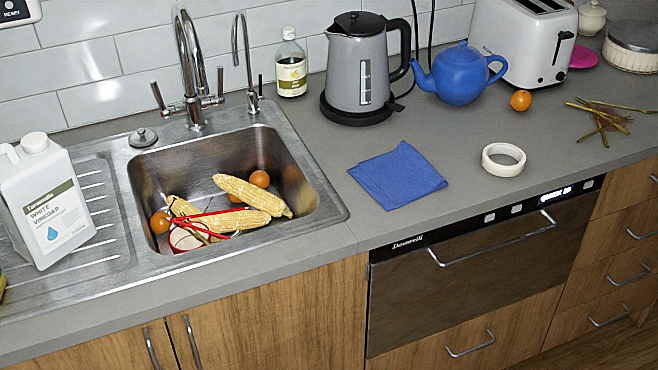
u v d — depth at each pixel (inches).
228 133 55.46
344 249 44.73
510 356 69.97
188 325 43.06
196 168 56.16
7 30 48.96
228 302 44.82
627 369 76.36
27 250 41.86
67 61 52.48
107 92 55.69
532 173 50.47
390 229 45.77
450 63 55.59
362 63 52.49
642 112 57.04
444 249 51.44
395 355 59.25
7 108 52.85
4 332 39.08
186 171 55.92
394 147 53.38
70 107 55.13
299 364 53.56
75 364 42.44
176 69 57.04
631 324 81.54
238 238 45.14
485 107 57.93
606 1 73.78
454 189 49.09
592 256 63.06
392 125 55.88
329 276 47.64
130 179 50.63
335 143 53.93
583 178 51.58
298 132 55.26
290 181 54.88
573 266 62.71
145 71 56.01
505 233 53.67
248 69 54.70
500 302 60.97
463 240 51.75
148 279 42.22
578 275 64.40
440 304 56.61
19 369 40.60
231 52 58.31
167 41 55.01
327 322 51.33
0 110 52.70
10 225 40.92
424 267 51.89
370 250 47.99
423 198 48.33
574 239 59.22
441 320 58.48
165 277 42.50
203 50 56.95
